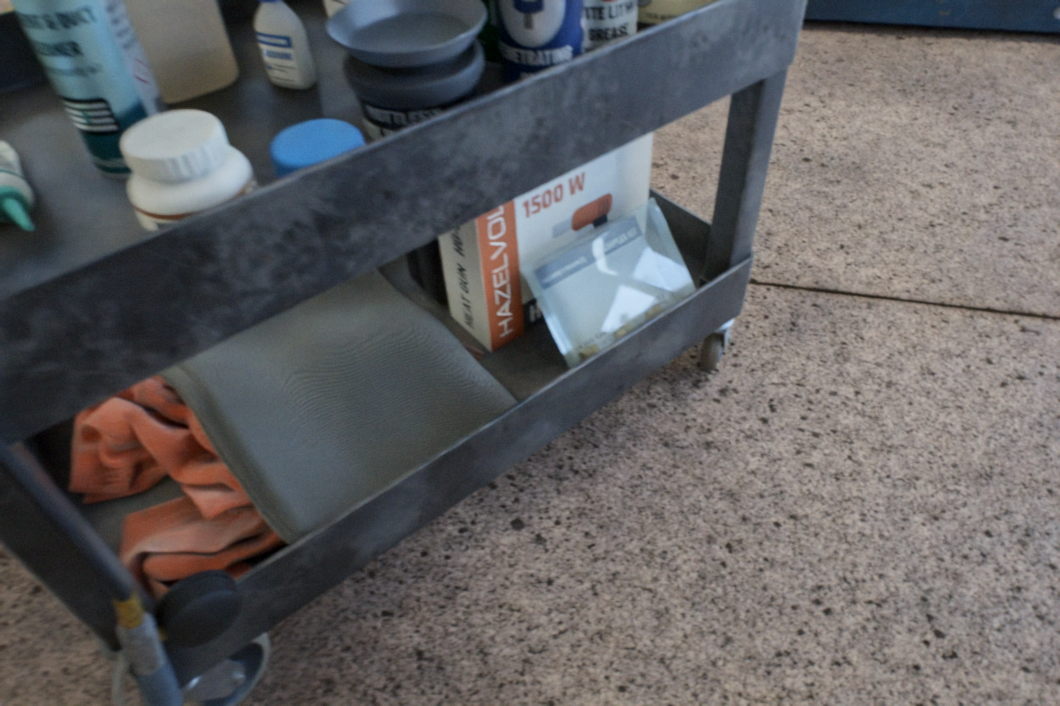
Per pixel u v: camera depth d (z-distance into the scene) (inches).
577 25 22.22
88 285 16.81
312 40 29.69
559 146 23.77
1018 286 46.86
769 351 43.89
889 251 49.68
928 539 35.20
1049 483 37.02
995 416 39.98
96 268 16.65
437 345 33.78
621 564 34.95
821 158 57.59
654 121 26.02
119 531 29.87
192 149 17.71
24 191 21.62
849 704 30.32
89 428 30.94
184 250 17.79
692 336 36.71
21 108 26.73
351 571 29.39
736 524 36.15
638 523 36.40
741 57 27.12
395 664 32.16
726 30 25.78
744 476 38.01
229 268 18.80
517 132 22.34
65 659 32.87
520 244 32.94
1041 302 45.77
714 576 34.35
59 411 18.03
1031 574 33.81
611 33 24.92
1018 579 33.67
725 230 34.86
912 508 36.37
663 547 35.46
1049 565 34.07
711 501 37.09
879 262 48.96
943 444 38.87
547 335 36.51
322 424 31.38
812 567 34.46
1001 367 42.33
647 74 24.50
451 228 22.78
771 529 35.89
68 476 31.83
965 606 32.91
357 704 31.09
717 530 35.97
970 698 30.29
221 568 27.80
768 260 49.54
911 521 35.88
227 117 25.67
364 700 31.19
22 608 34.61
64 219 21.88
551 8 21.38
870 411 40.55
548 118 22.81
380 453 30.92
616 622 33.05
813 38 71.81
